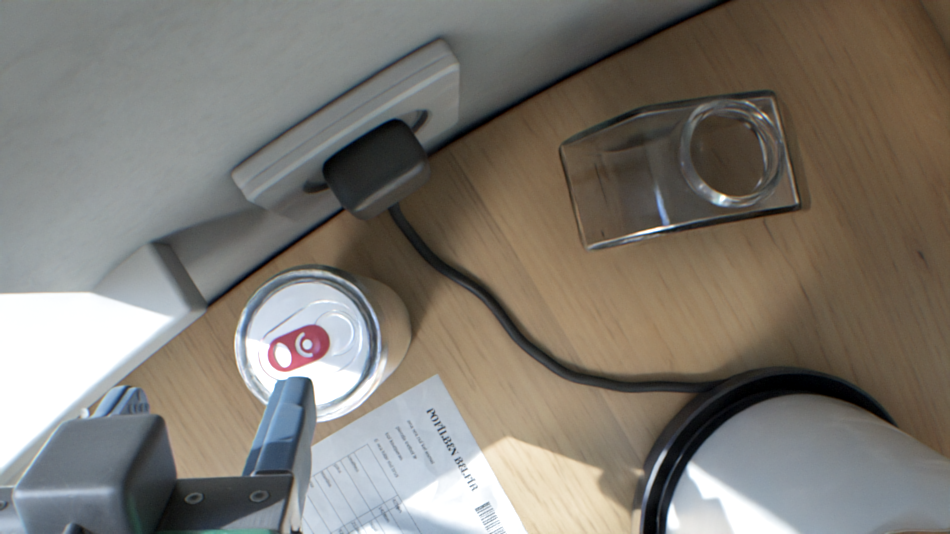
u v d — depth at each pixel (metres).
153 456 0.137
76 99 0.119
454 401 0.409
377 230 0.378
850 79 0.371
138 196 0.189
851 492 0.277
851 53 0.366
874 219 0.398
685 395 0.420
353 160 0.242
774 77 0.369
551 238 0.388
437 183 0.374
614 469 0.429
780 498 0.307
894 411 0.434
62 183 0.148
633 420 0.421
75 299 0.234
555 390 0.413
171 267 0.241
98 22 0.100
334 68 0.192
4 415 0.243
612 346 0.408
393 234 0.380
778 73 0.368
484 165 0.373
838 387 0.405
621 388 0.408
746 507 0.327
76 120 0.126
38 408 0.244
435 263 0.380
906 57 0.368
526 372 0.408
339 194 0.247
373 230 0.378
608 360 0.410
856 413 0.352
